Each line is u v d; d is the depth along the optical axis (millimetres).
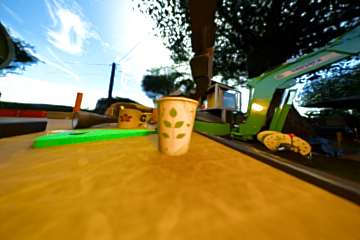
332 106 3386
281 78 1131
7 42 1081
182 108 97
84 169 68
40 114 892
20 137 151
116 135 165
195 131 286
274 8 2952
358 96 2432
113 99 4941
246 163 87
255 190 54
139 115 378
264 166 83
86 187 51
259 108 1240
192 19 118
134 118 352
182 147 102
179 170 71
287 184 60
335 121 3821
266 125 1345
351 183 52
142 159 88
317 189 56
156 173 67
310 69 986
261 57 3556
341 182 53
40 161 77
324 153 1782
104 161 81
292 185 59
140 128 334
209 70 166
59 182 54
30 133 178
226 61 6172
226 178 64
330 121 3936
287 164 74
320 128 3939
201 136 219
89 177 60
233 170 74
